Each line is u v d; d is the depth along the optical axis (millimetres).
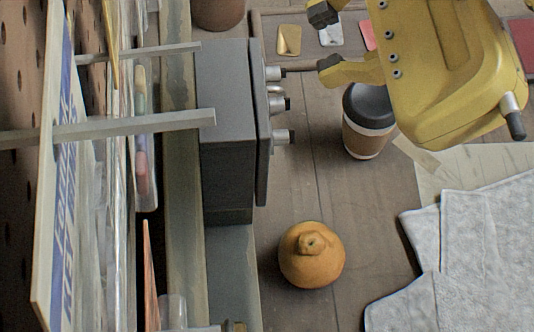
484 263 981
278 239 1018
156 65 1164
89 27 490
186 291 679
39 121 315
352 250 1009
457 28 554
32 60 308
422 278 957
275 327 958
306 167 1072
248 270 978
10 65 270
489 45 523
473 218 1012
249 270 978
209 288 966
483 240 995
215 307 954
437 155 1079
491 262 980
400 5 584
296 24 1194
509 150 1082
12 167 264
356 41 1176
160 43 819
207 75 904
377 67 578
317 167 1072
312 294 979
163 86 790
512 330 913
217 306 954
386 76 563
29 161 292
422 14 571
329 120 1111
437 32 561
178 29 828
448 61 546
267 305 972
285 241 958
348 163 1075
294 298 977
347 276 991
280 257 961
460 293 937
